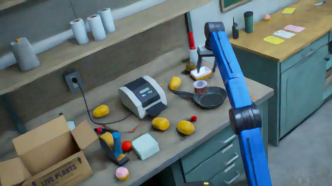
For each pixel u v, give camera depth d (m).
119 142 1.410
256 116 1.200
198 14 2.237
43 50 1.691
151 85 1.835
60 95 1.840
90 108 1.996
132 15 1.898
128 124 1.784
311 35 2.222
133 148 1.560
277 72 2.131
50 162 1.571
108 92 2.031
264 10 2.642
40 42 1.665
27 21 1.584
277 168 2.347
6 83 1.419
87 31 1.800
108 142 1.481
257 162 1.210
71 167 1.407
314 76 2.431
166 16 1.749
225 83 1.298
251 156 1.203
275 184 2.227
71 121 1.831
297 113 2.491
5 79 1.462
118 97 2.061
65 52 1.595
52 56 1.587
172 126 1.689
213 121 1.655
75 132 1.534
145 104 1.771
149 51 2.099
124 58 2.005
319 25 2.337
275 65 2.116
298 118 2.541
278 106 2.303
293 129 2.665
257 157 1.210
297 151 2.446
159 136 1.639
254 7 2.555
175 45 2.209
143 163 1.492
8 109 1.657
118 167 1.502
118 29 1.727
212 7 2.289
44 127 1.555
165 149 1.545
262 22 2.592
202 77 2.011
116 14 1.867
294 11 2.665
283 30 2.383
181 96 1.920
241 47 2.301
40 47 1.675
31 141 1.508
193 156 1.630
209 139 1.655
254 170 1.204
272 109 2.361
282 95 2.254
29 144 1.498
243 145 1.214
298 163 2.343
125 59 2.012
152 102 1.794
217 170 1.812
